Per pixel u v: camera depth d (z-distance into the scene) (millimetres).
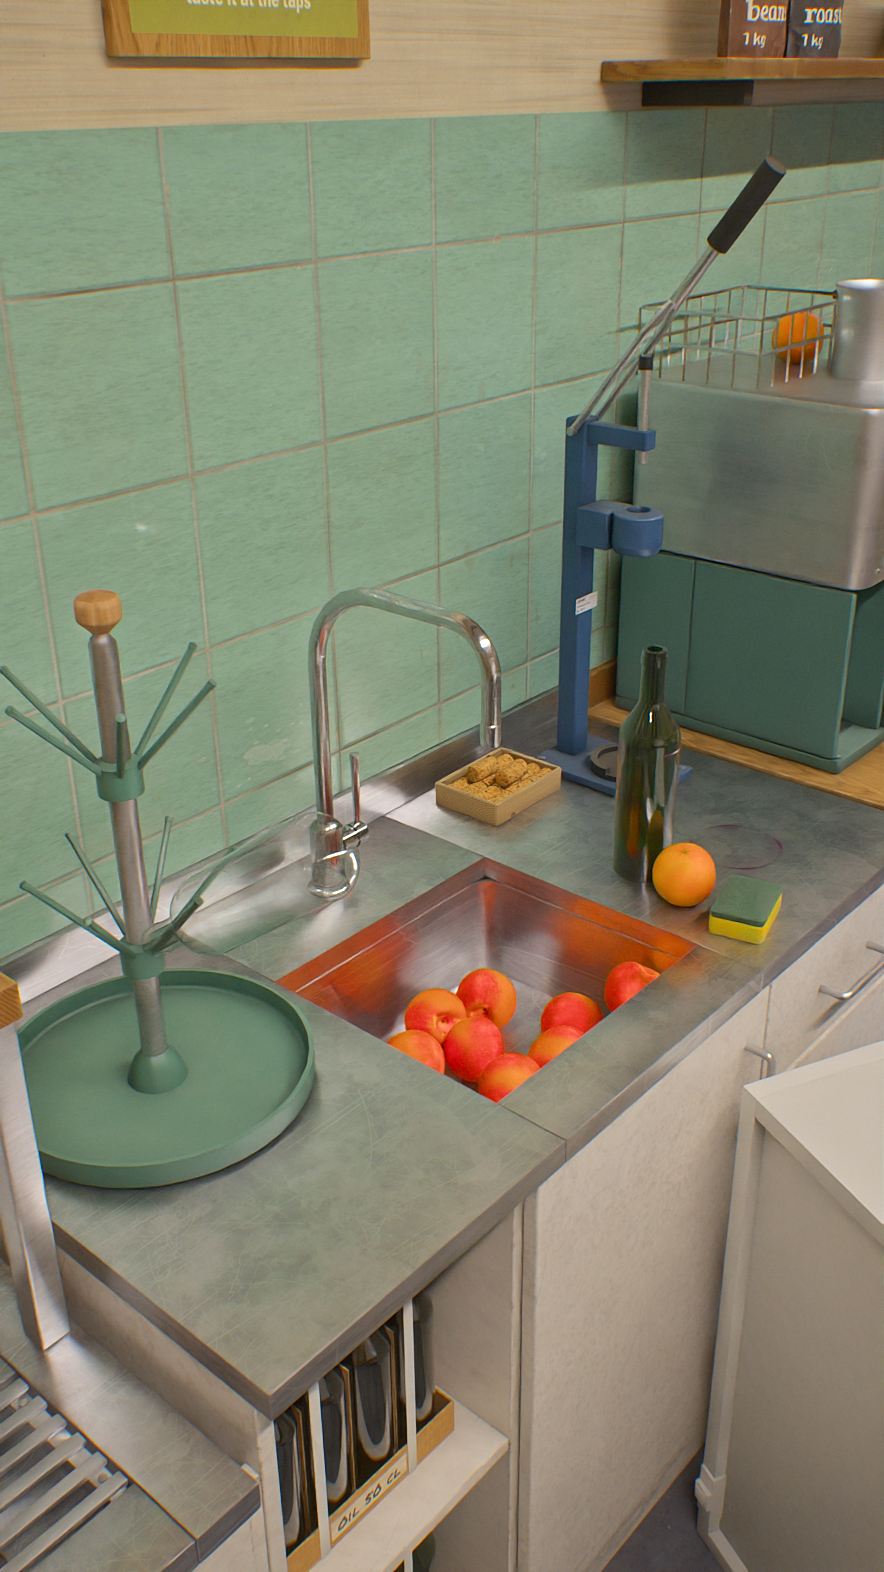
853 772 2010
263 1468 1130
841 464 1831
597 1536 1700
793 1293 1588
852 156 2379
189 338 1449
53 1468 1103
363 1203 1244
